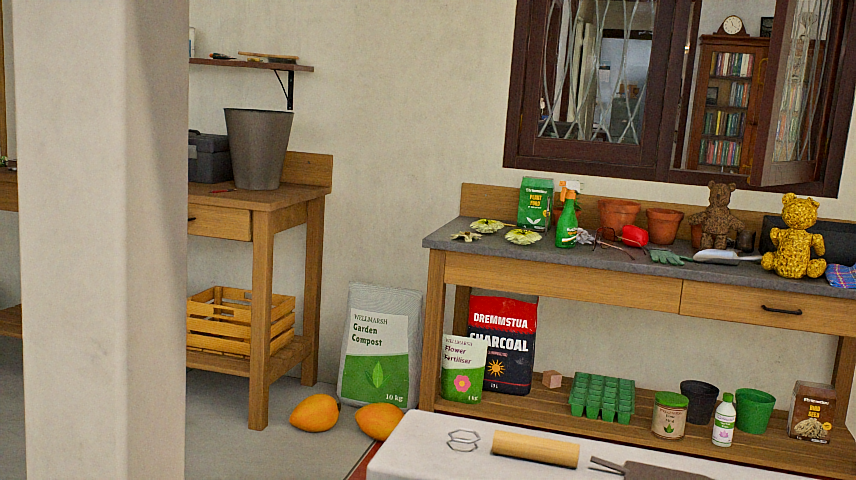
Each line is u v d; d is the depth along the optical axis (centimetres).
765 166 247.4
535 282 255.3
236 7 324.2
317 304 331.1
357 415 291.1
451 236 266.4
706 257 253.5
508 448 94.1
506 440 94.3
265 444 281.2
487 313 281.0
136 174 100.4
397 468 90.5
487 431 101.8
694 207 288.9
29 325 105.0
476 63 302.6
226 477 256.5
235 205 274.8
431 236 263.9
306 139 325.9
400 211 320.6
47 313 103.9
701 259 252.8
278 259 338.5
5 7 352.6
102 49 95.2
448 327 323.6
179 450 118.6
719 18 694.4
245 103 330.3
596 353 309.5
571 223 258.0
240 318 299.0
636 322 303.4
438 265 262.4
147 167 102.5
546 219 278.3
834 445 260.5
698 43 702.2
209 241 345.8
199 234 283.9
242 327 299.4
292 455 274.4
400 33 308.3
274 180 302.5
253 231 278.1
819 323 234.6
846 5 271.3
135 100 98.5
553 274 253.3
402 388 309.6
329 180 324.2
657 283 245.3
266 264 279.1
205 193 283.6
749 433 265.3
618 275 248.0
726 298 240.2
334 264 332.1
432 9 303.5
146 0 98.4
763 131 245.5
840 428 275.9
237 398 319.3
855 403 287.7
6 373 328.7
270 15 320.9
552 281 253.8
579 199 299.2
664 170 292.8
